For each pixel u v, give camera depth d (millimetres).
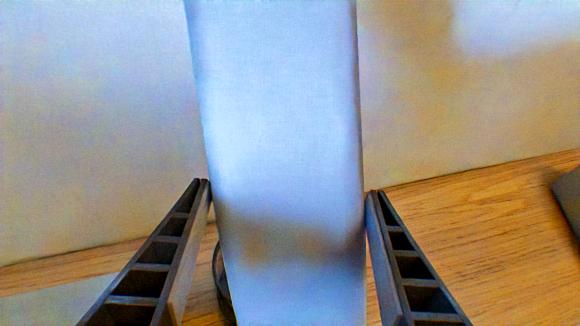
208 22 89
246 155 97
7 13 164
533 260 425
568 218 459
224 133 96
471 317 377
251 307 113
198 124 264
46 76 197
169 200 342
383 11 226
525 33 285
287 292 110
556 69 345
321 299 111
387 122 337
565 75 359
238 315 116
